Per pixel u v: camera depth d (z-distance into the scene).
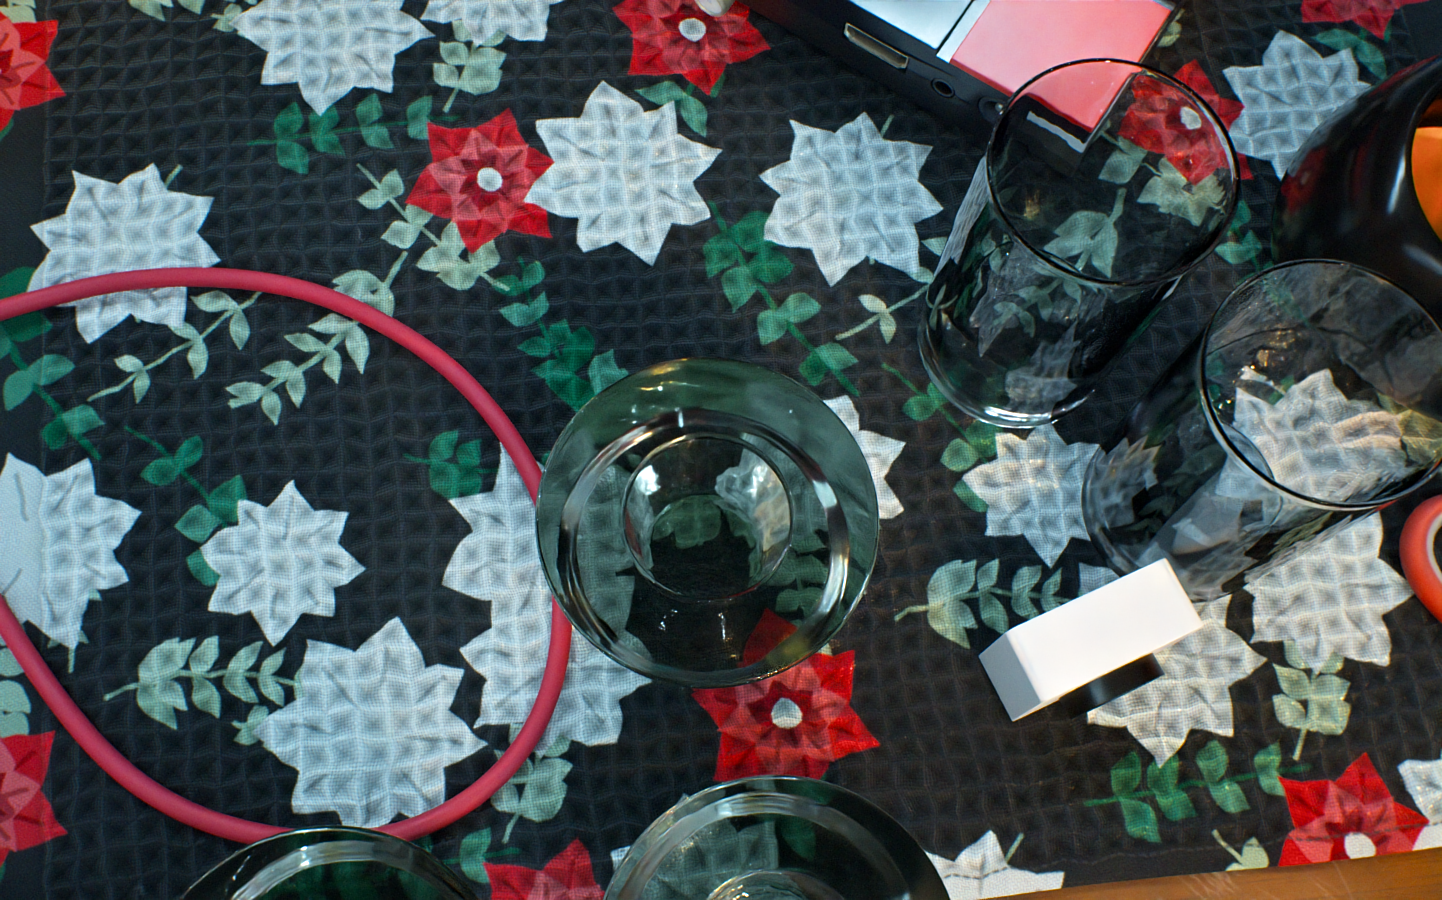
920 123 0.494
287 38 0.497
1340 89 0.503
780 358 0.469
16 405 0.457
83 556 0.444
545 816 0.425
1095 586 0.450
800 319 0.473
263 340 0.466
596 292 0.473
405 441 0.457
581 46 0.499
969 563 0.447
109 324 0.466
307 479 0.453
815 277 0.477
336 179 0.482
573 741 0.432
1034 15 0.466
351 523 0.449
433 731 0.432
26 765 0.426
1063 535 0.454
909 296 0.476
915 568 0.447
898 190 0.487
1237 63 0.505
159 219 0.477
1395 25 0.511
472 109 0.491
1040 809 0.430
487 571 0.446
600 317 0.471
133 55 0.494
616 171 0.486
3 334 0.464
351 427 0.458
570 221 0.480
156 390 0.460
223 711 0.432
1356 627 0.448
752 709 0.435
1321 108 0.501
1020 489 0.458
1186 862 0.427
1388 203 0.423
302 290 0.464
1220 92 0.501
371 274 0.473
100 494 0.450
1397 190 0.422
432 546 0.448
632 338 0.469
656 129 0.491
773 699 0.437
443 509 0.451
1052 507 0.457
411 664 0.437
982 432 0.463
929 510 0.455
